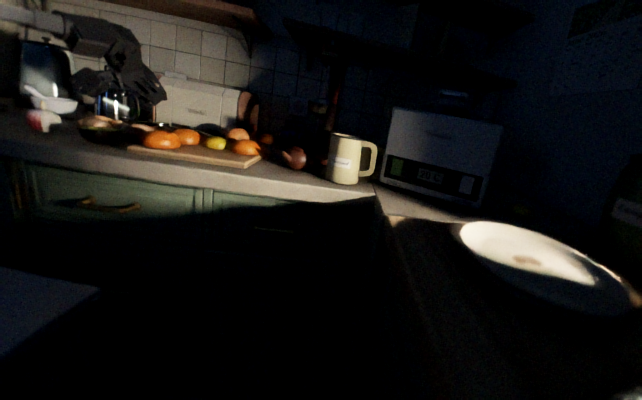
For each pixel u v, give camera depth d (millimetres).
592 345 186
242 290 561
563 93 795
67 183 450
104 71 431
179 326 572
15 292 267
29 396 556
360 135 1073
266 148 798
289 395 664
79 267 492
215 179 462
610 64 647
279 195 493
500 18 925
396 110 563
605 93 657
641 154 365
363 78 1016
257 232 549
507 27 948
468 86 1109
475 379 143
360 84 1020
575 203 700
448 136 527
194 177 454
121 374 537
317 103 691
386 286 413
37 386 518
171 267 532
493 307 216
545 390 142
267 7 907
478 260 249
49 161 396
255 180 477
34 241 460
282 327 607
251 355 613
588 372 159
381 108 1061
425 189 563
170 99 728
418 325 200
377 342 412
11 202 415
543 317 213
